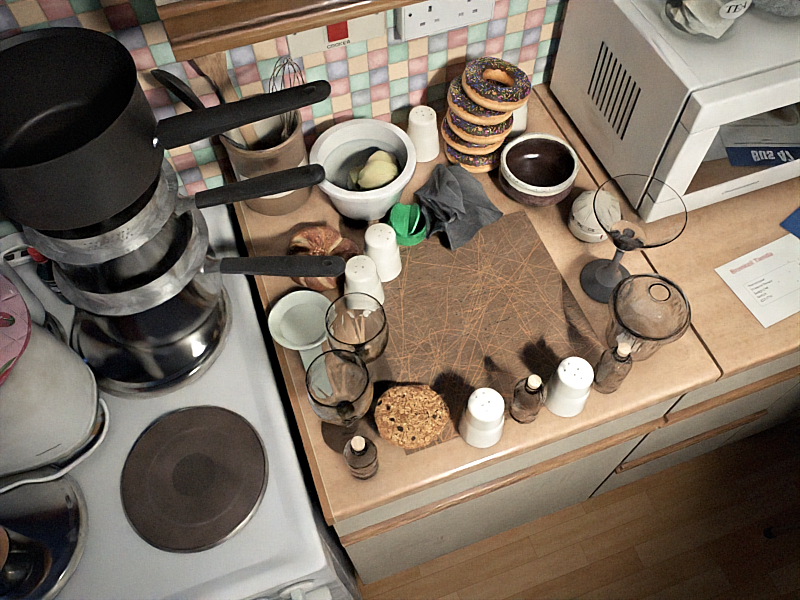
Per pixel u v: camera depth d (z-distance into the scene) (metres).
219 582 0.772
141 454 0.844
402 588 1.588
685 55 0.834
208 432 0.857
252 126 0.994
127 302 0.819
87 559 0.790
